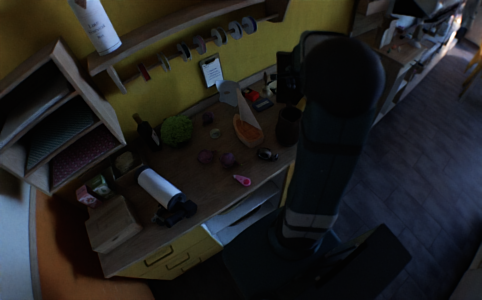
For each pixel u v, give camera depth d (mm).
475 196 1146
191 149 1058
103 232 785
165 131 1007
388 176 1559
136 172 922
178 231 827
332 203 280
